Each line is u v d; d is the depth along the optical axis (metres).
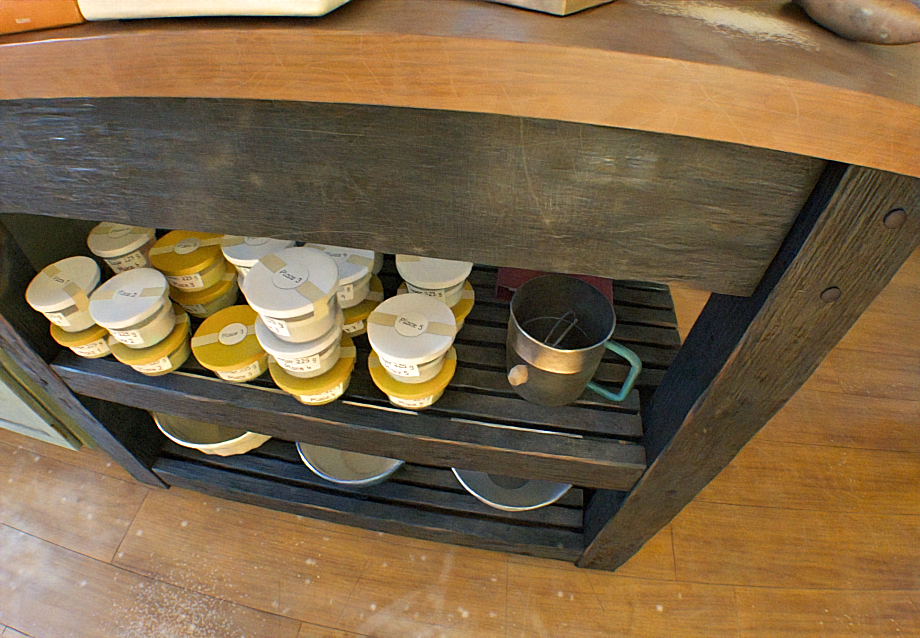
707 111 0.229
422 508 0.981
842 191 0.276
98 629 0.762
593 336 0.646
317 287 0.504
